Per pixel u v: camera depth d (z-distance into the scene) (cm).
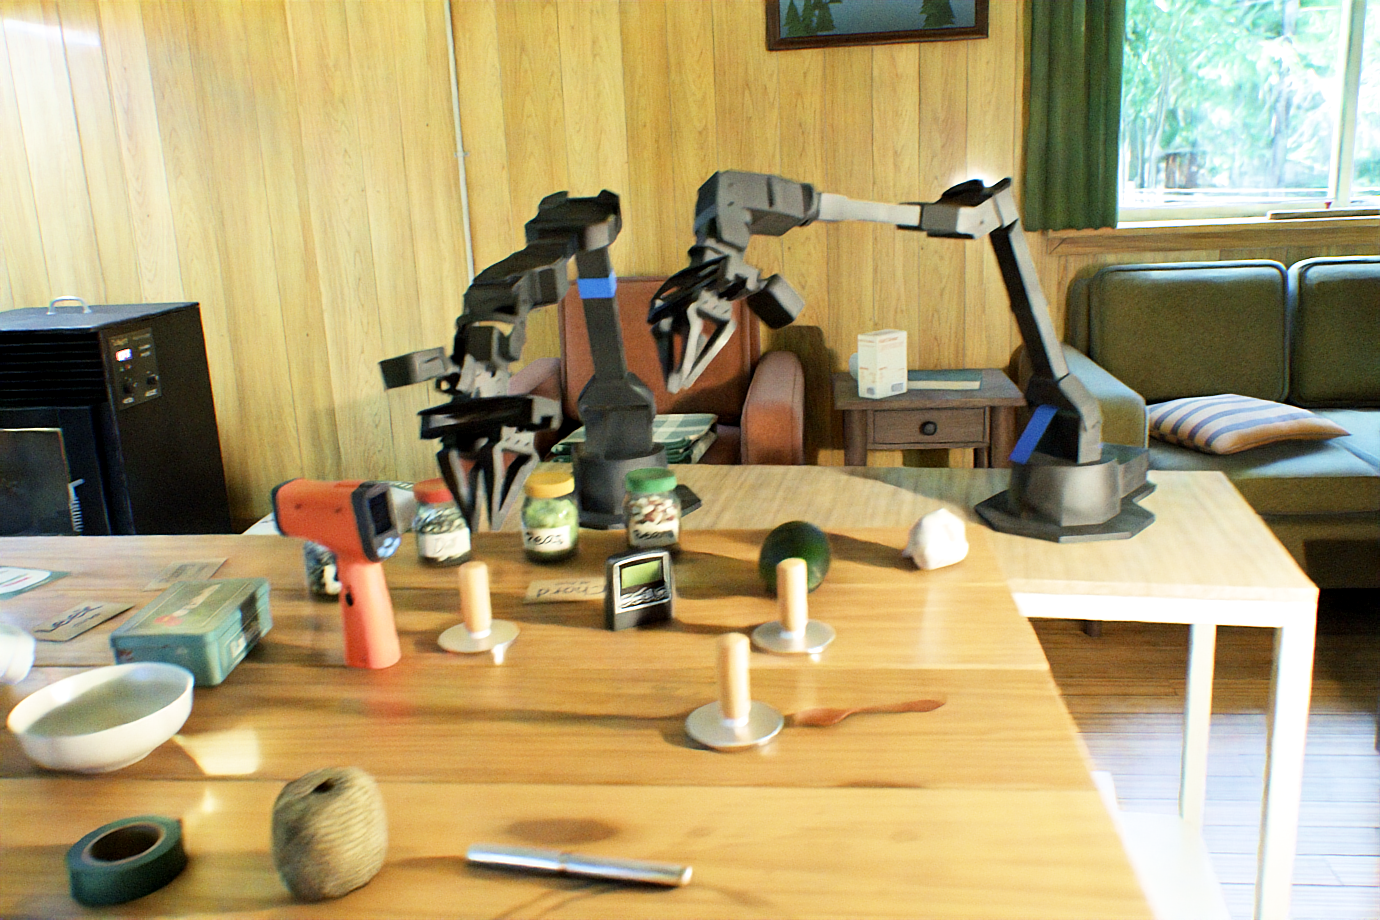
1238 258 331.4
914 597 107.3
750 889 65.2
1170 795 207.6
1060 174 321.8
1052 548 134.4
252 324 366.5
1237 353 306.8
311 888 65.1
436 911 64.5
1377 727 218.8
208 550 131.0
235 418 374.9
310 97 347.3
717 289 110.3
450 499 120.0
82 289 369.5
